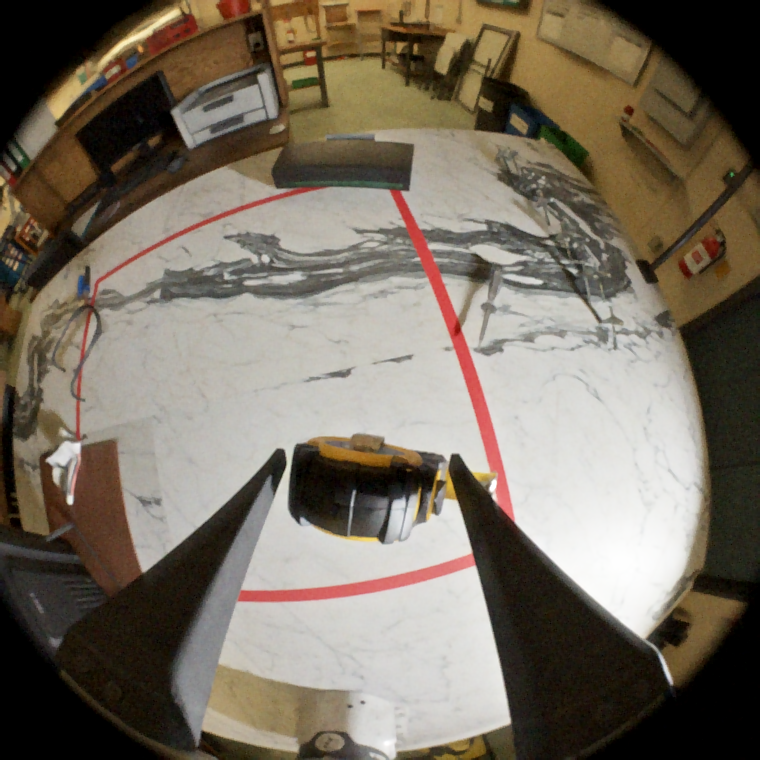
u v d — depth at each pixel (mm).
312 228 413
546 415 331
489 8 647
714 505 629
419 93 2073
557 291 382
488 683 219
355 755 93
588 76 607
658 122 396
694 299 758
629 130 656
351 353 355
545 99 1108
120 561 261
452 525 299
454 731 178
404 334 361
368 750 105
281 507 306
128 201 597
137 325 375
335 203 428
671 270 873
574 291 383
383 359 353
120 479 303
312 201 432
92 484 295
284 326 366
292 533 298
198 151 642
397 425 332
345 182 424
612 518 286
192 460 319
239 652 239
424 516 94
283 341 361
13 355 1301
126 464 313
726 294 514
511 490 308
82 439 320
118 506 289
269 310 373
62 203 617
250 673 226
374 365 351
